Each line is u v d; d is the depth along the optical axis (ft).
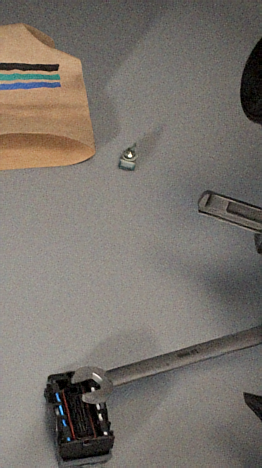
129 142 3.084
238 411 2.643
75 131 2.992
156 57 3.275
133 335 2.737
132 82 3.211
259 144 3.117
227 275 2.860
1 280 2.797
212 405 2.646
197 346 2.530
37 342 2.705
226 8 3.416
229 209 2.493
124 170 3.027
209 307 2.801
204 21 3.376
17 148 3.037
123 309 2.777
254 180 3.043
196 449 2.579
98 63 3.243
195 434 2.600
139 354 2.709
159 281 2.833
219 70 3.266
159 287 2.822
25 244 2.864
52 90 3.053
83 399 2.373
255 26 3.382
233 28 3.369
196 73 3.252
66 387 2.540
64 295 2.786
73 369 2.671
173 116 3.151
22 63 2.984
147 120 3.134
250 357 2.729
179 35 3.334
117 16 3.358
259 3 3.440
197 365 2.704
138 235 2.908
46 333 2.721
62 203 2.947
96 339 2.723
